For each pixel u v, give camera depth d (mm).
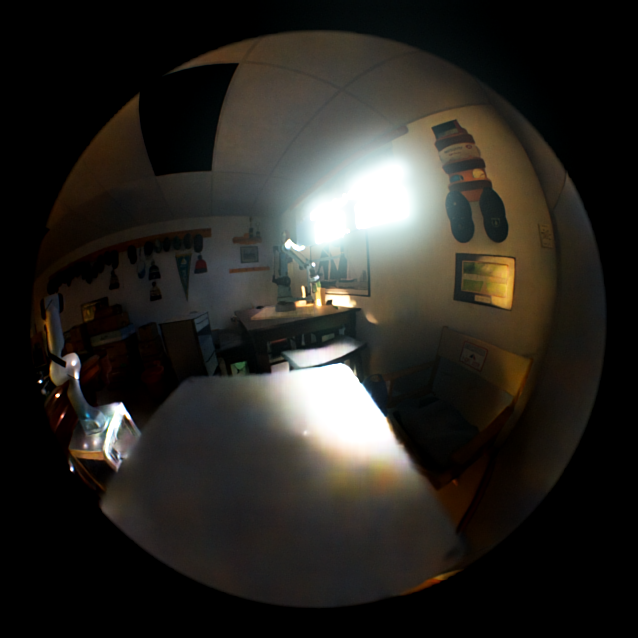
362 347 935
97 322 981
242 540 57
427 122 471
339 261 1567
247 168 1161
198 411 245
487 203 415
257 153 973
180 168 811
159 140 379
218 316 2416
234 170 1139
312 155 1103
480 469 467
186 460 139
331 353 886
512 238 417
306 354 878
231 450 176
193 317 1335
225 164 1007
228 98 318
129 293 1513
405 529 64
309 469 157
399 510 88
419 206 819
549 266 263
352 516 93
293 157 1111
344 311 1152
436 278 861
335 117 635
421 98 293
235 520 79
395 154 791
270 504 107
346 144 945
